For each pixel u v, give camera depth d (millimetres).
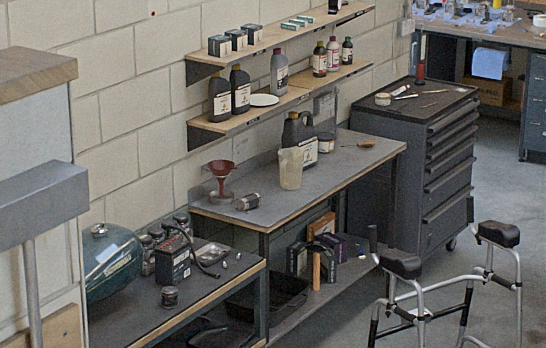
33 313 1900
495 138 8733
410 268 4253
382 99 6267
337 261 6018
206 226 5408
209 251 4957
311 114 5620
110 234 4447
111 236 4435
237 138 5470
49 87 1857
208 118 5118
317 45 5661
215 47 4930
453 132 6312
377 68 6520
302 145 5556
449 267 6687
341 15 5641
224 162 5270
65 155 1943
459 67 9244
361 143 5919
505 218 7343
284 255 6084
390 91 6525
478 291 6410
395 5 6540
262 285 4966
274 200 5285
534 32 8118
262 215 5126
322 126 6104
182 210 5217
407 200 6262
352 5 5837
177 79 4979
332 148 5859
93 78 4522
